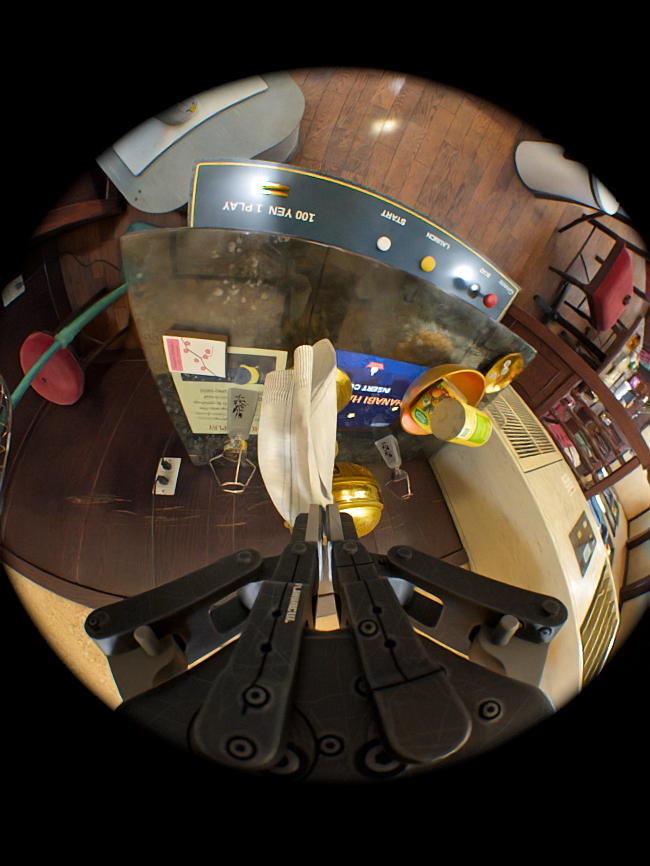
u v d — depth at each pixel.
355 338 0.315
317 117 0.224
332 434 0.137
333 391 0.153
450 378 0.411
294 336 0.293
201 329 0.247
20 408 0.246
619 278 0.305
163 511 0.431
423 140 0.289
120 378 0.617
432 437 0.655
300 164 0.368
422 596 0.060
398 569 0.056
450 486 0.696
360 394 0.475
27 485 0.231
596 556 0.329
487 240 0.608
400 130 0.265
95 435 0.455
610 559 0.796
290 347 0.307
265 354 0.307
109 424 0.496
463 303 0.281
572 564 0.292
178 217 0.402
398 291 0.259
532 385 0.849
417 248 0.269
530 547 0.384
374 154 0.353
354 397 0.480
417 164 0.375
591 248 0.466
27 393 0.278
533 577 0.349
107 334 0.617
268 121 0.143
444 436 0.330
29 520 0.189
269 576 0.057
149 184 0.173
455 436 0.310
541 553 0.349
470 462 0.622
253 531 0.485
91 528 0.311
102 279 0.432
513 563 0.419
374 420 0.577
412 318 0.298
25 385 0.129
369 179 0.432
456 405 0.316
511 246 0.614
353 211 0.216
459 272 0.306
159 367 0.272
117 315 0.578
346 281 0.239
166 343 0.224
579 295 0.784
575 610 0.203
